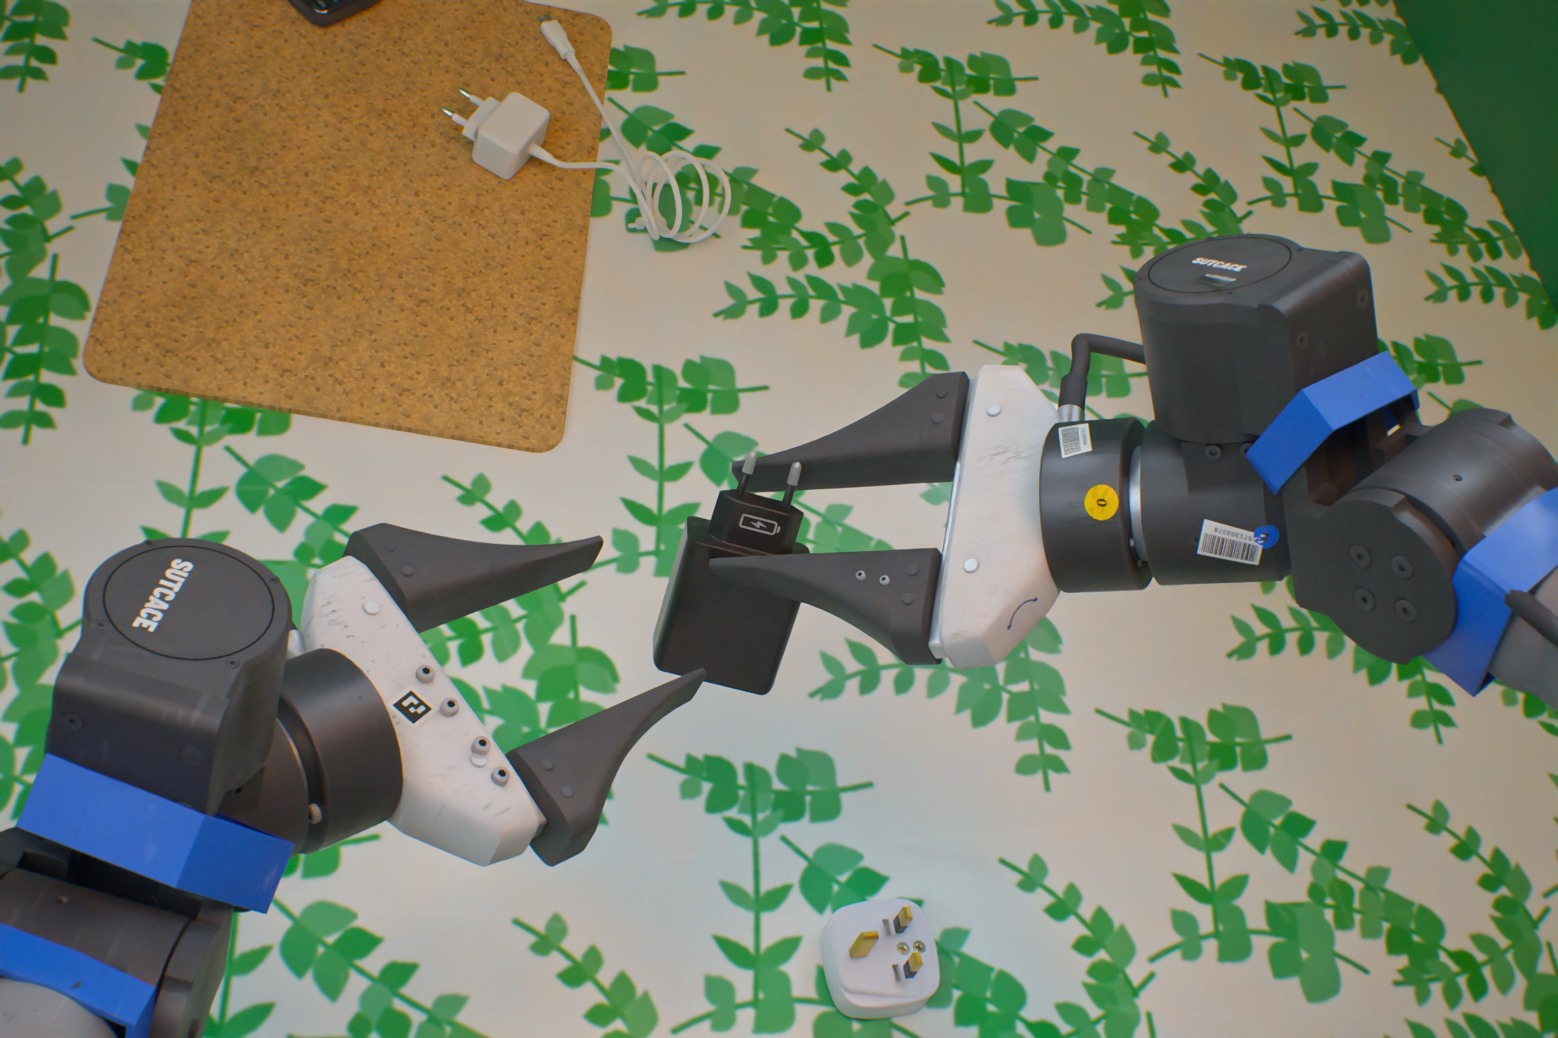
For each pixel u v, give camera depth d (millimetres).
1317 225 1279
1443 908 1014
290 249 1066
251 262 1055
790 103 1223
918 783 982
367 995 859
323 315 1047
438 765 646
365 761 628
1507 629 591
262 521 975
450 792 643
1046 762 1006
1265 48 1368
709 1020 890
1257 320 619
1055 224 1220
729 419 1078
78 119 1087
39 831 537
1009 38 1307
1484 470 608
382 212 1095
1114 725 1028
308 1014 848
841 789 970
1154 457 678
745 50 1240
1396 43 1410
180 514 967
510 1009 871
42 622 918
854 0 1291
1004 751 1004
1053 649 1045
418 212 1101
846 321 1136
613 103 1188
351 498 995
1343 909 999
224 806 590
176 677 537
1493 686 1103
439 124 1141
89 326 1014
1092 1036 929
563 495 1026
